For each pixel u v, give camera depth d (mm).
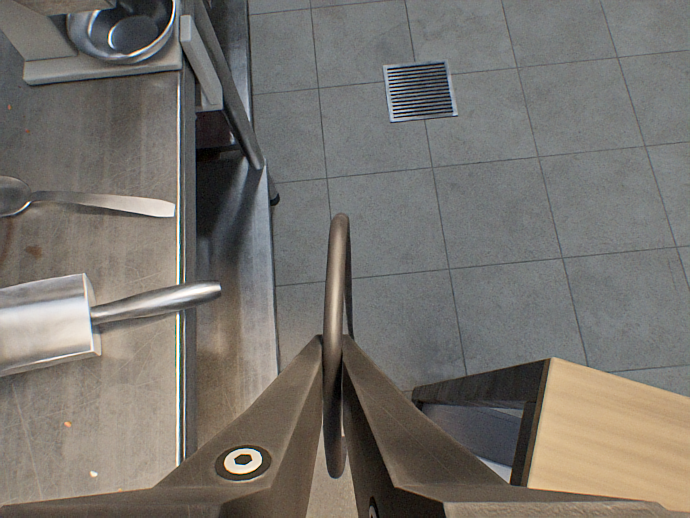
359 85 1485
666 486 324
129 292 414
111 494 58
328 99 1476
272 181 1280
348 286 253
